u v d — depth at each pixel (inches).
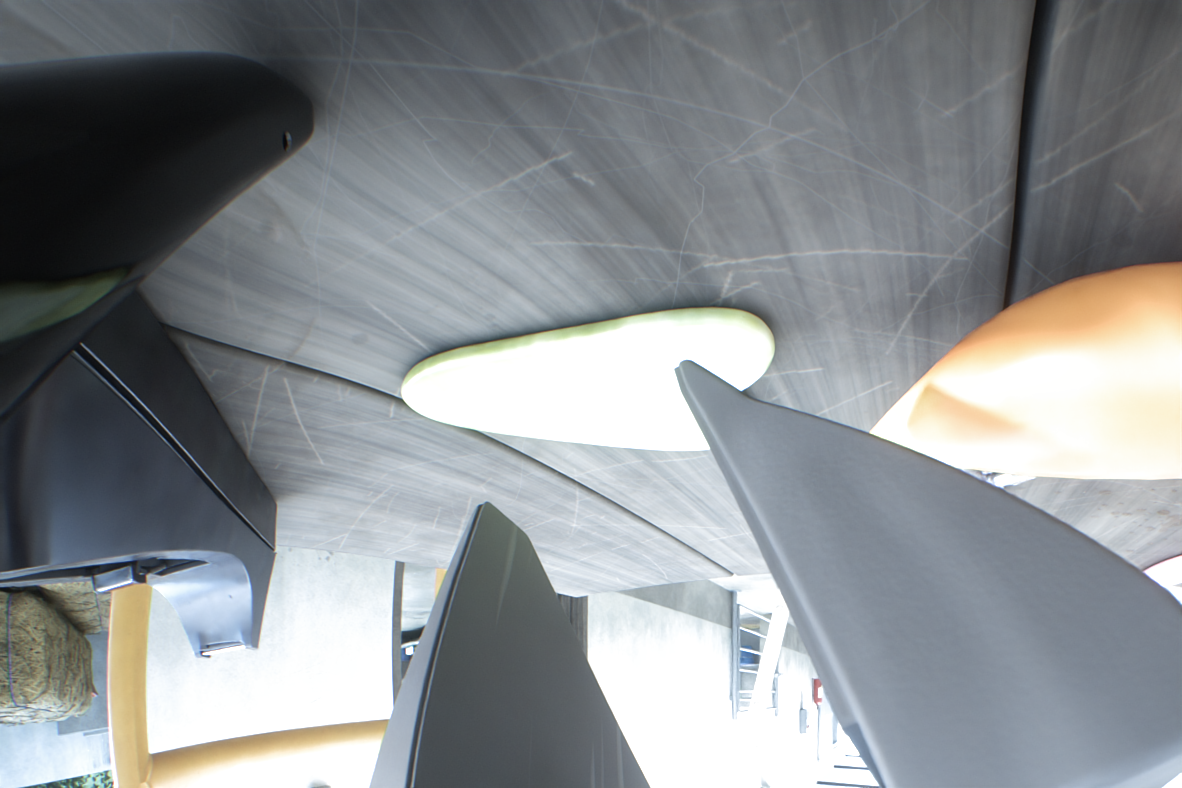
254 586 3.47
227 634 3.49
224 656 25.37
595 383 3.27
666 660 121.49
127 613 7.02
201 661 22.42
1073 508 6.07
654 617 113.74
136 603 7.55
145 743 9.90
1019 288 2.00
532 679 2.65
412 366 2.41
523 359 2.68
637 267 2.03
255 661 29.57
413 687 1.97
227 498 2.04
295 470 3.07
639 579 12.21
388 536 6.26
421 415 3.27
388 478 4.32
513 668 2.51
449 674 2.04
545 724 2.66
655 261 2.00
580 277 2.02
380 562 44.04
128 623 7.25
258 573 3.47
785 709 242.25
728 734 167.55
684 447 4.76
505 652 2.48
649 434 4.38
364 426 2.99
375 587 44.15
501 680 2.40
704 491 6.60
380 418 2.98
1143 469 2.07
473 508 6.07
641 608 107.55
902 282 2.22
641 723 111.68
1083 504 5.83
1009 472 2.84
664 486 6.32
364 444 3.32
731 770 172.09
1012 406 2.17
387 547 6.76
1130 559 7.87
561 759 2.72
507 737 2.34
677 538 9.15
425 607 140.49
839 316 2.73
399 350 2.11
